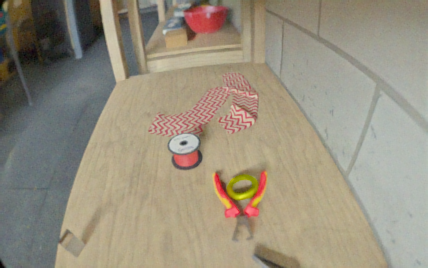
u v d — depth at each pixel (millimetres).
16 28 3209
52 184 726
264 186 429
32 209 617
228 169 487
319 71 514
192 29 1323
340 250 325
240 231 374
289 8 596
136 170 489
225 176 472
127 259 325
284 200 419
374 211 349
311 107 590
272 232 369
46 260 470
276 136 563
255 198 407
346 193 418
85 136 962
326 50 461
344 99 430
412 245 234
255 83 780
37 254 477
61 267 287
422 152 231
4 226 518
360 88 369
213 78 820
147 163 506
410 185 257
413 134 249
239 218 379
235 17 1402
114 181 463
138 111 675
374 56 309
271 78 809
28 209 613
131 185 456
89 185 451
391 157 303
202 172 482
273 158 506
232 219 393
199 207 415
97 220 382
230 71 863
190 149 470
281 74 776
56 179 749
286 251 338
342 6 355
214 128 596
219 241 360
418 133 238
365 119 369
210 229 379
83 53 2103
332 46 435
